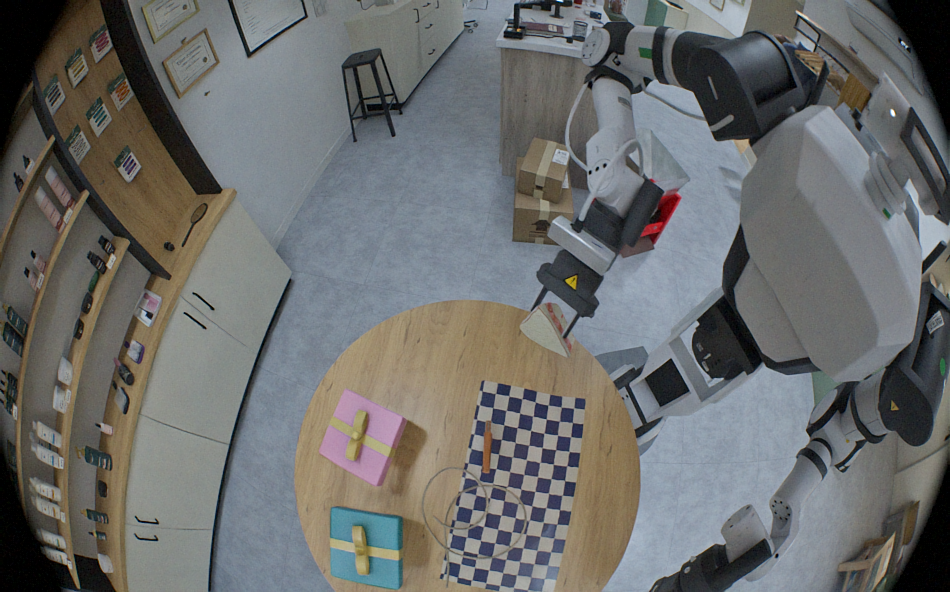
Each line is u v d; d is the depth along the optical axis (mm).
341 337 1545
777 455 1087
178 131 741
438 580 487
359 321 1584
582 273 490
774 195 199
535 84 1443
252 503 1124
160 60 586
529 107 1573
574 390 665
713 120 278
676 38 276
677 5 2988
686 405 522
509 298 1617
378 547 442
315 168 2088
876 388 139
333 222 1917
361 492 574
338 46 1859
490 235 1807
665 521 1060
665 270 1668
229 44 950
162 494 683
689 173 2092
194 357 975
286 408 1369
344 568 418
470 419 647
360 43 1965
